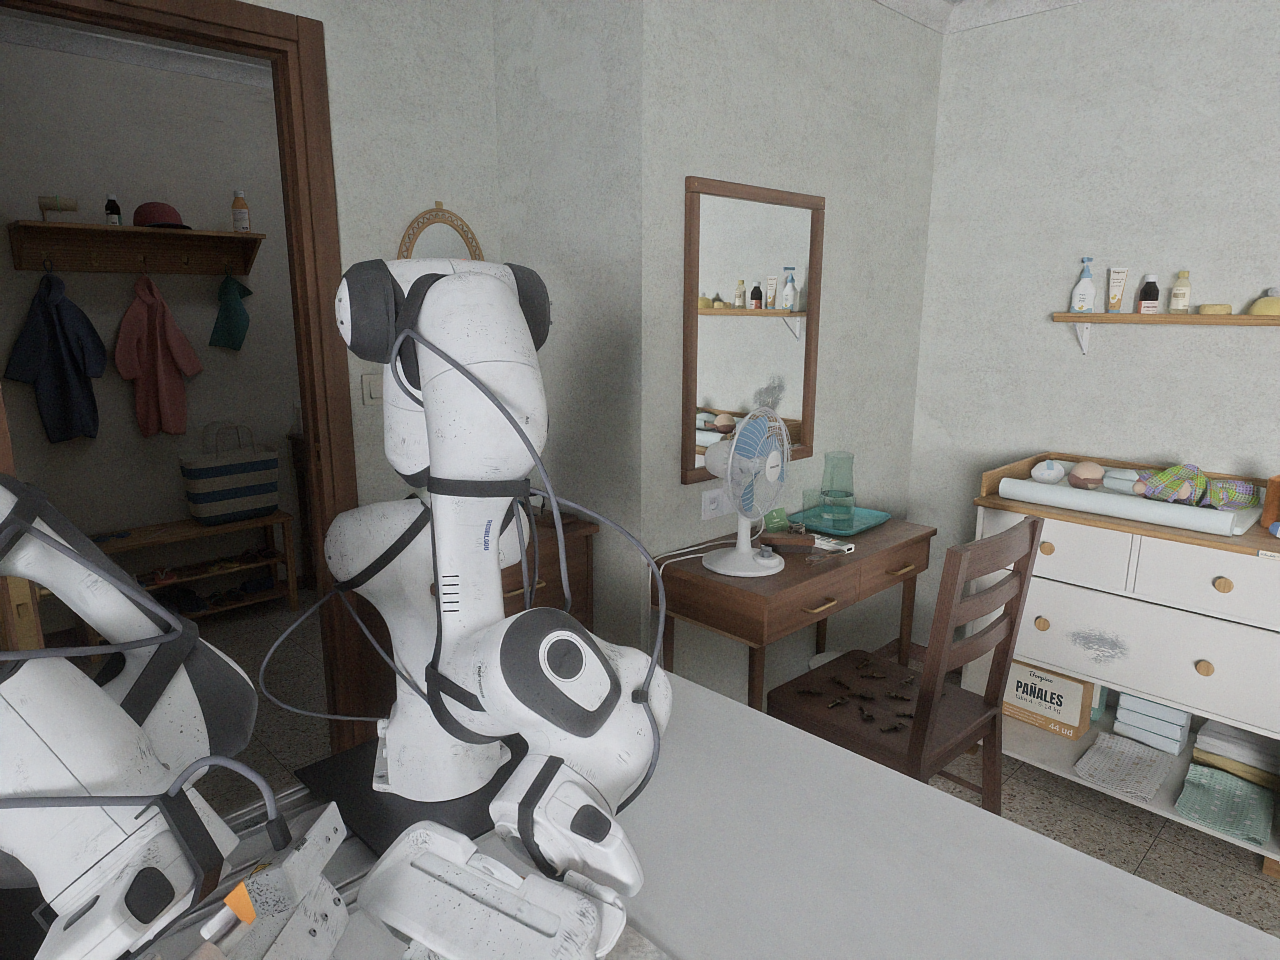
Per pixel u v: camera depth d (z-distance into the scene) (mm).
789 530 2481
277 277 3799
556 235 2257
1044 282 2762
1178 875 2079
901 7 2650
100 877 445
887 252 2846
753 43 2197
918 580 3267
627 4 1943
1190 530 2115
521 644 632
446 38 2230
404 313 736
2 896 876
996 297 2883
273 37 1923
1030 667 2633
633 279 2066
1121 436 2662
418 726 1039
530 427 707
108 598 549
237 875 918
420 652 1016
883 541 2385
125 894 421
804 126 2408
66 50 3119
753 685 2039
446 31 2227
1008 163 2788
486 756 1091
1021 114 2736
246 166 3633
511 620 653
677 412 2214
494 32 2322
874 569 2311
